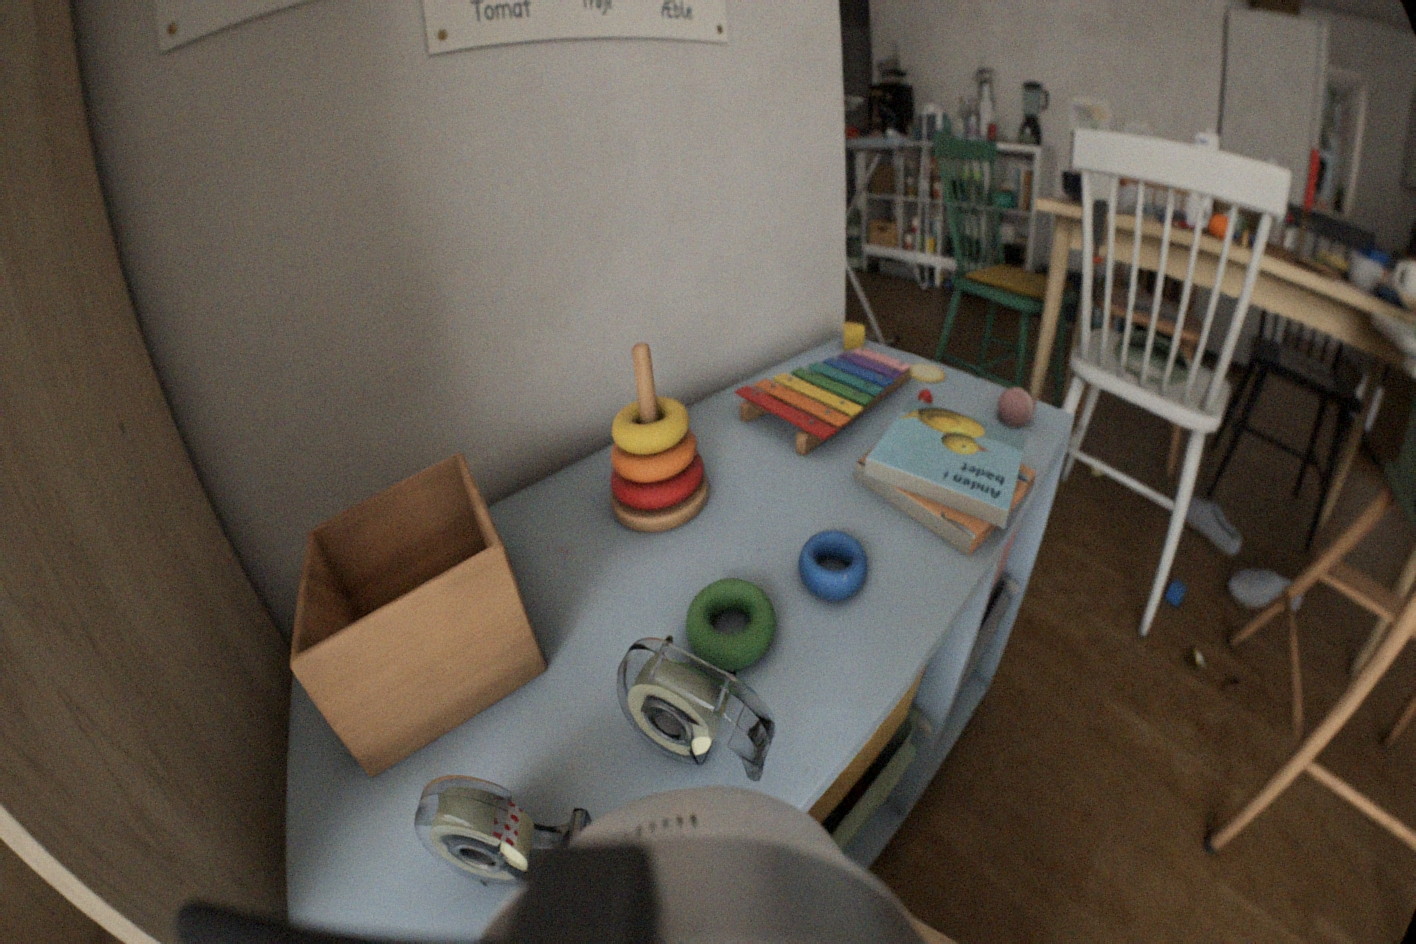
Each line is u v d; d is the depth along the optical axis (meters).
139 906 0.100
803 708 0.294
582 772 0.274
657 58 0.494
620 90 0.483
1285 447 0.882
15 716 0.070
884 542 0.407
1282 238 0.604
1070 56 2.039
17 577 0.089
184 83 0.218
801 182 0.699
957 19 2.539
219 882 0.165
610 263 0.551
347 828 0.236
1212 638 0.718
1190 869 0.426
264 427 0.359
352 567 0.356
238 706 0.271
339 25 0.289
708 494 0.492
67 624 0.118
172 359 0.281
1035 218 2.409
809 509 0.458
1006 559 0.627
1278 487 1.006
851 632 0.336
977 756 0.716
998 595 0.686
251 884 0.194
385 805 0.252
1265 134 1.242
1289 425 1.275
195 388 0.303
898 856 0.620
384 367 0.425
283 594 0.408
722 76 0.553
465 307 0.462
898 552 0.394
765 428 0.596
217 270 0.291
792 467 0.520
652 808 0.088
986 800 0.651
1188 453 0.679
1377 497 0.313
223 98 0.246
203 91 0.232
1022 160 2.600
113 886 0.091
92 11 0.133
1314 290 0.468
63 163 0.136
